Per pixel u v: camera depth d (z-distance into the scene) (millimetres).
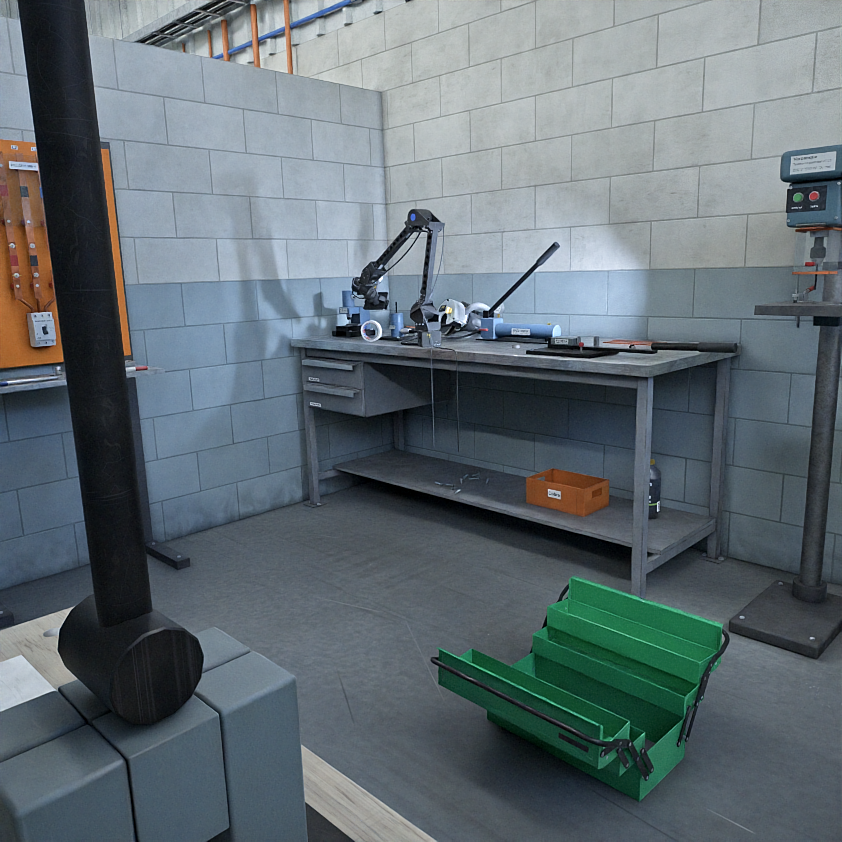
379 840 429
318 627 2590
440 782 1789
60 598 2887
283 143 3663
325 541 3417
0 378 2885
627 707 1951
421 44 3809
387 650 2419
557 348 2827
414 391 3741
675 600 2717
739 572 2945
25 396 2958
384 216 4194
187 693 331
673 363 2515
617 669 1938
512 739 1944
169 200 3283
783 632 2371
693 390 3086
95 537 317
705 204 2923
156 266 3278
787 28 2618
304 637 2522
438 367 3135
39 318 2863
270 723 354
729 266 2897
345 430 4184
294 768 369
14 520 2986
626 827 1629
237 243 3550
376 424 4350
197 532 3587
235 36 4925
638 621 2096
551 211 3427
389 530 3538
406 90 3934
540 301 3553
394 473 3836
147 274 3253
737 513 3040
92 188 293
